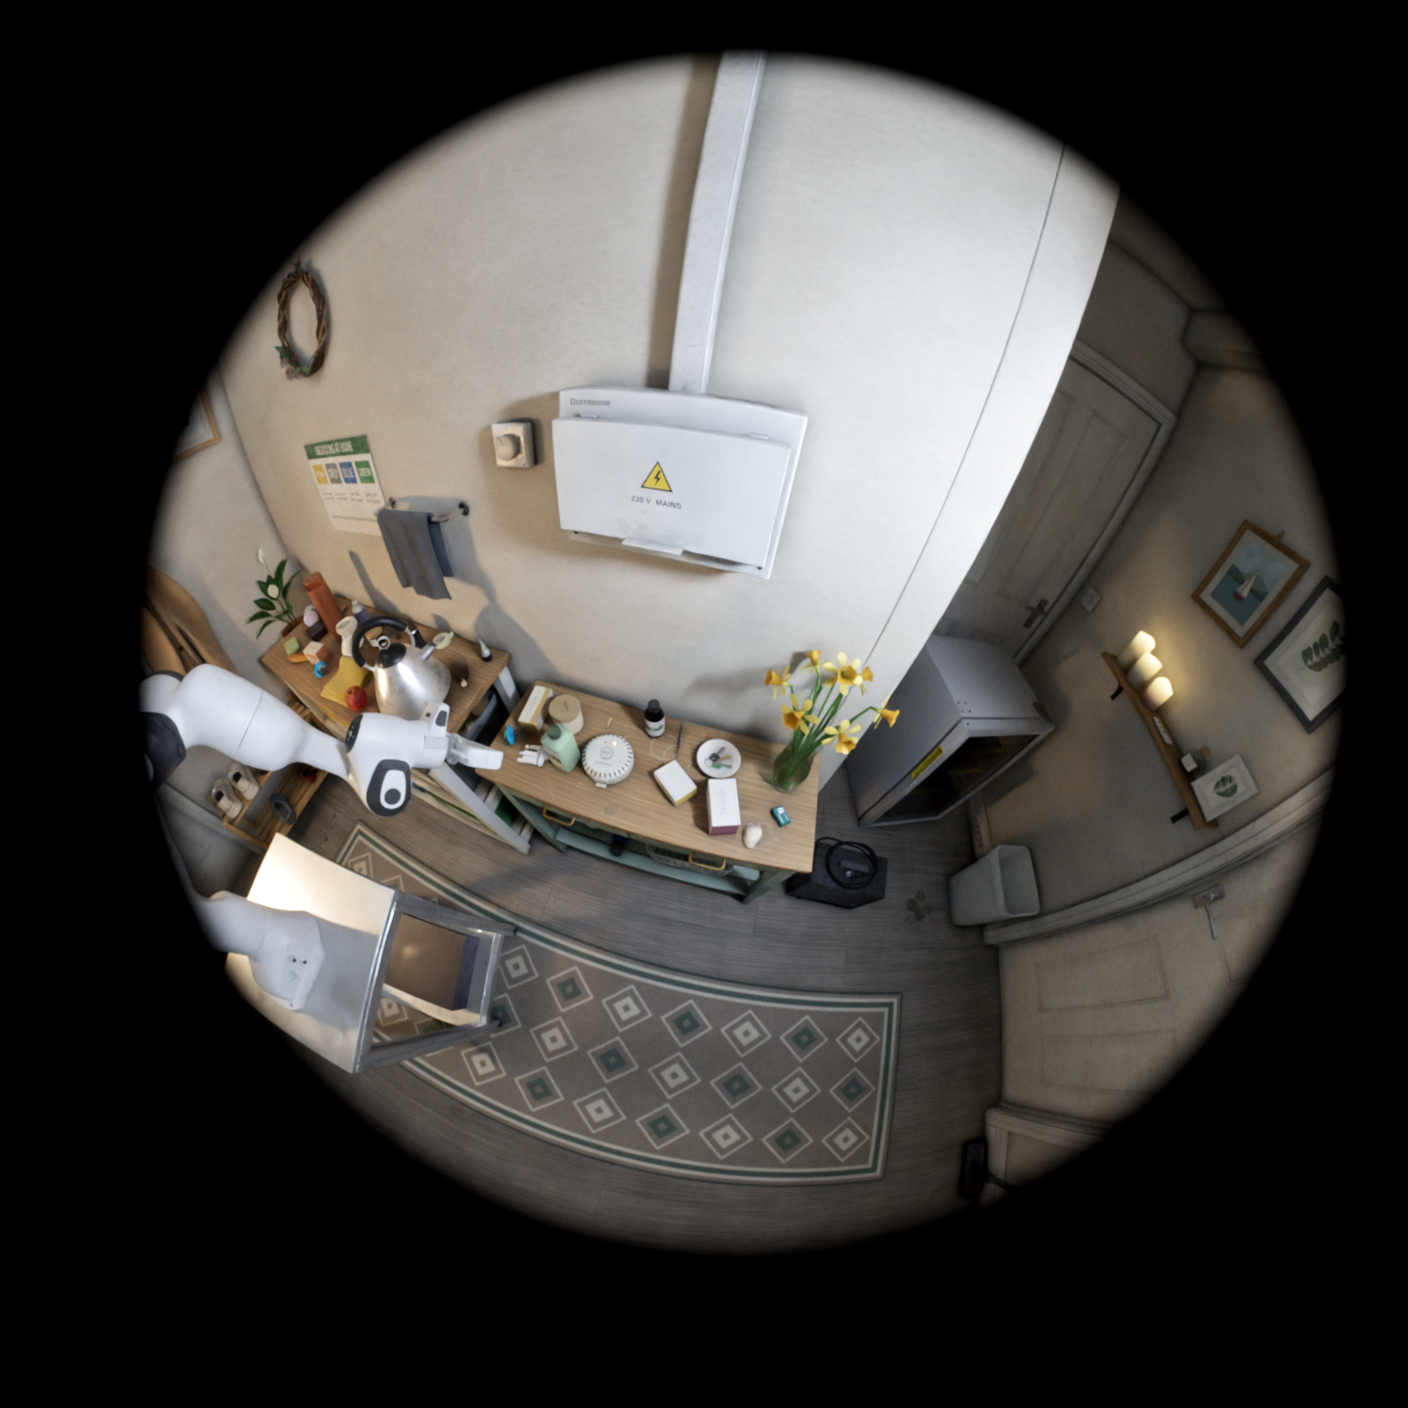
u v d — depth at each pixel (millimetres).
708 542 488
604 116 144
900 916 1257
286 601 806
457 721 746
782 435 400
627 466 425
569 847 1281
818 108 135
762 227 268
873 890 1086
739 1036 868
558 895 1132
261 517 661
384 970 365
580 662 902
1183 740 622
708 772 836
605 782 771
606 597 736
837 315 338
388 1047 285
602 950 1020
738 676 830
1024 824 1247
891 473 474
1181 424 609
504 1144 400
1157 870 572
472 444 520
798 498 532
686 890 1256
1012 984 947
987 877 1132
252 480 570
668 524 477
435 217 213
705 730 944
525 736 824
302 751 317
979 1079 700
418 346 376
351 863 899
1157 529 790
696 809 784
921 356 351
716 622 733
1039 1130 366
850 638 700
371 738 394
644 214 260
